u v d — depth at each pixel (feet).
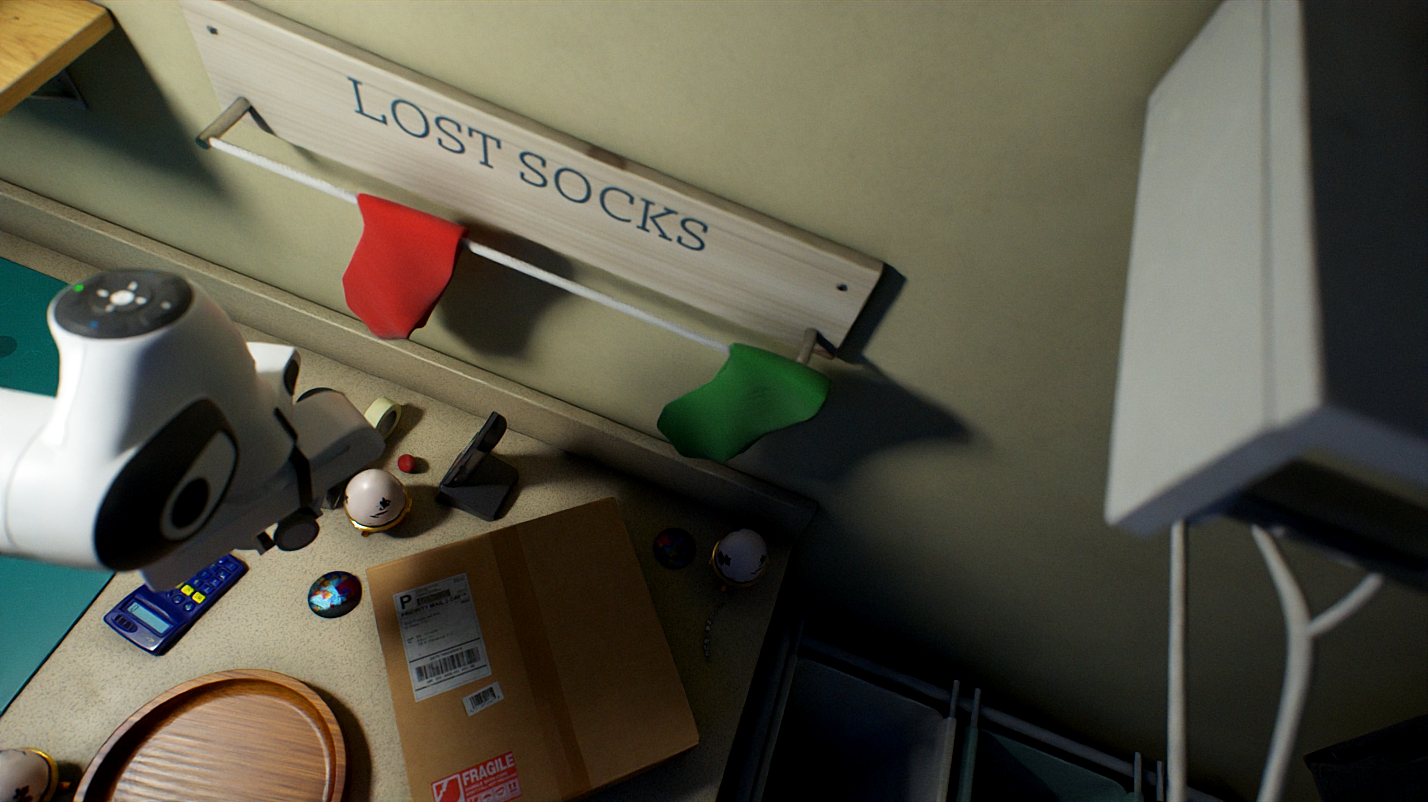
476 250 2.394
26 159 3.262
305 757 2.886
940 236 2.117
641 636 3.053
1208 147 1.321
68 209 3.423
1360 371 0.887
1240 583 2.920
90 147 3.054
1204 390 1.055
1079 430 2.545
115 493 1.600
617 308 2.395
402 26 2.146
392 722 3.014
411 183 2.544
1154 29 1.582
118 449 1.621
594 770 2.811
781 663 3.718
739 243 2.289
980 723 4.897
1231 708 3.693
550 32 2.010
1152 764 4.512
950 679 4.509
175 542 1.725
